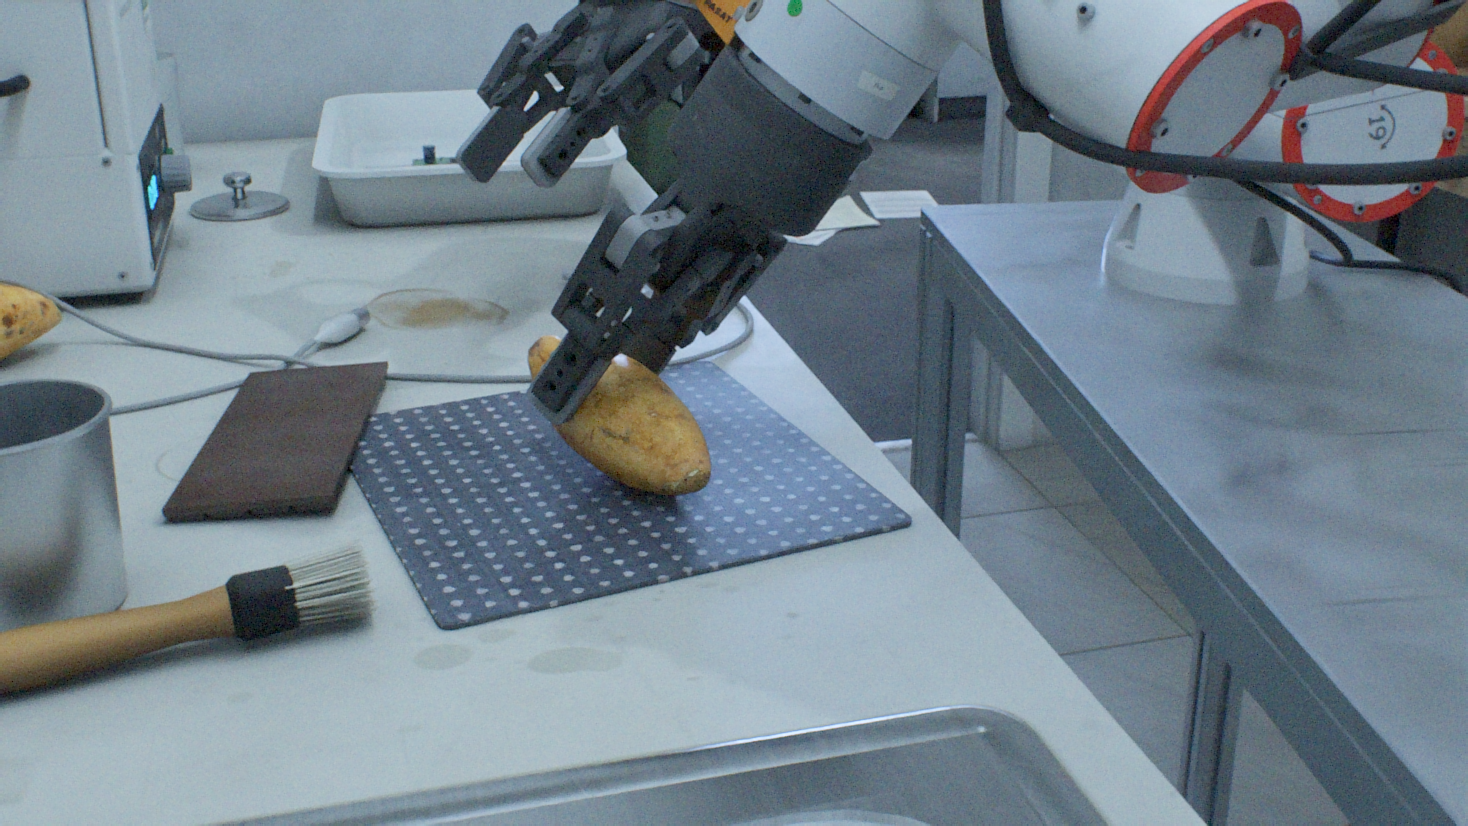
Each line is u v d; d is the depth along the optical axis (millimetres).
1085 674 2199
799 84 598
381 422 739
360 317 862
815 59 595
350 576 559
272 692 524
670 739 499
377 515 646
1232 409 904
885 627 566
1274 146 926
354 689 526
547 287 947
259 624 542
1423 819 567
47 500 535
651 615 573
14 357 827
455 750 493
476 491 668
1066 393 960
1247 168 487
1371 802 608
